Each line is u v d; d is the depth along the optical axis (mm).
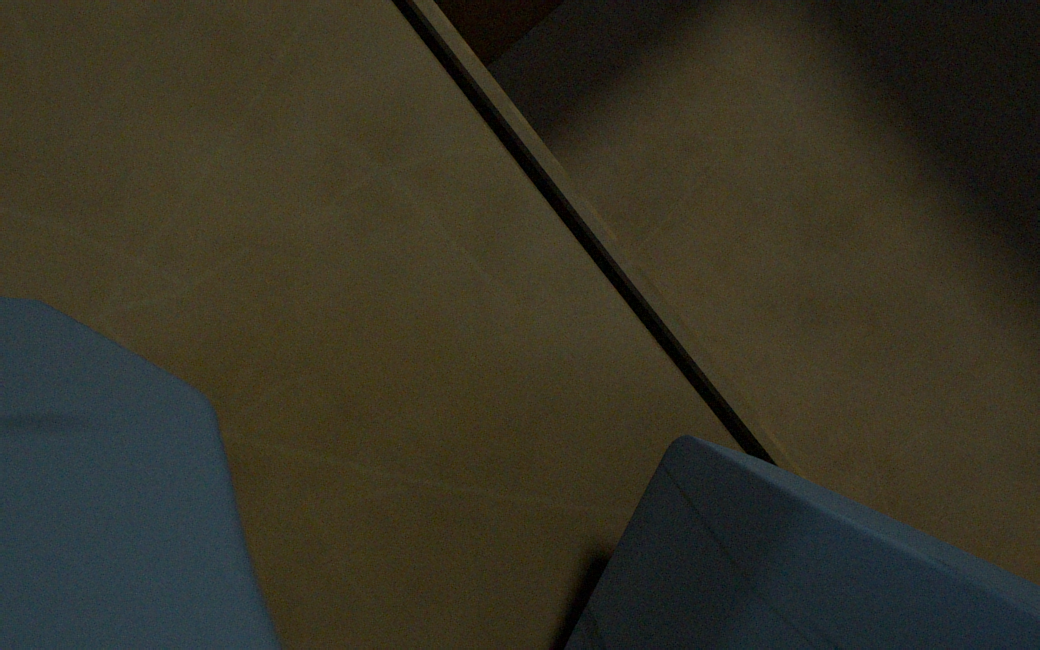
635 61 241
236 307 106
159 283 104
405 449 107
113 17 109
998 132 232
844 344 241
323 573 102
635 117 242
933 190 235
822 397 243
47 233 102
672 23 239
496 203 117
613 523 112
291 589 101
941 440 240
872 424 242
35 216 102
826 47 235
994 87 232
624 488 113
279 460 103
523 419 112
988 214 234
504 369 112
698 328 245
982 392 238
